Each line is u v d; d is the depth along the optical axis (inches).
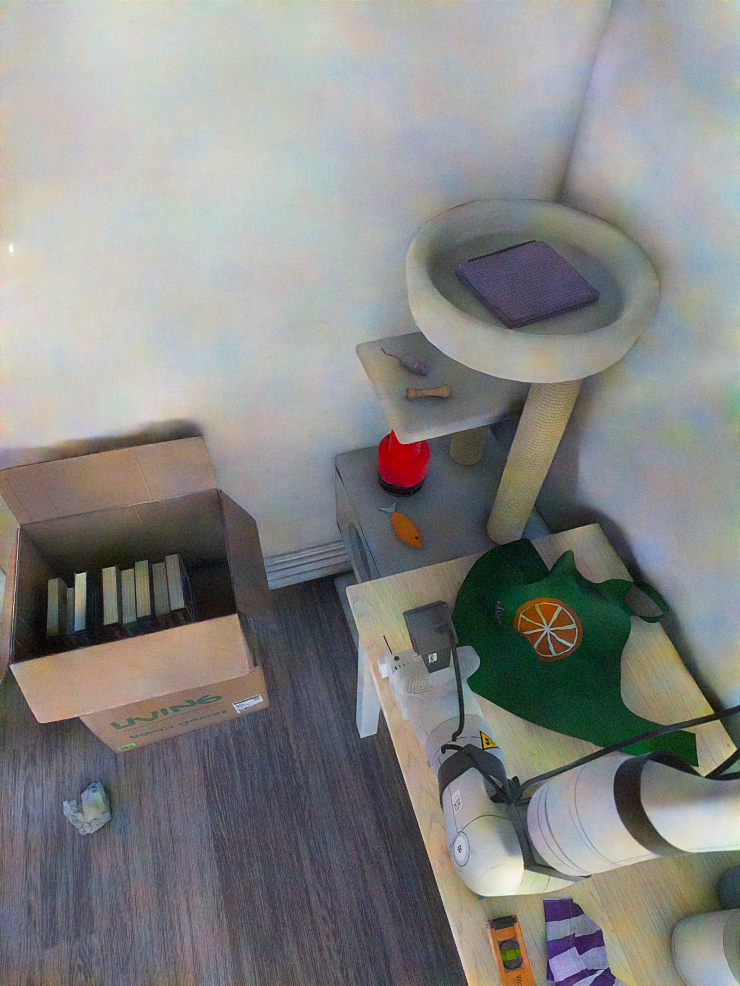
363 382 54.65
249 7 31.60
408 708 26.89
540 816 19.22
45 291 39.98
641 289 33.25
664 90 34.10
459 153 40.87
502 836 20.56
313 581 76.82
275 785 63.21
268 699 67.74
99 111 33.20
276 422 55.37
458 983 54.36
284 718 67.11
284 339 48.50
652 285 33.06
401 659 28.37
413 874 59.03
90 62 31.45
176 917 56.56
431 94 37.47
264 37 32.78
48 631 50.21
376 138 38.55
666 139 34.72
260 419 54.50
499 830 20.68
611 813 17.05
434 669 25.24
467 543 51.86
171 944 55.39
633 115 36.72
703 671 41.69
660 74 34.12
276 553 72.08
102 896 57.32
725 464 35.80
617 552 48.46
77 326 42.53
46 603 51.50
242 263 42.46
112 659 46.51
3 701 67.32
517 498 46.58
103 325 43.05
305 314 47.25
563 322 33.49
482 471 56.36
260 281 43.94
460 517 53.38
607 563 45.60
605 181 40.35
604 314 33.92
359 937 56.07
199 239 40.27
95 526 54.14
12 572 49.98
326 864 59.31
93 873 58.35
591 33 37.42
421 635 24.22
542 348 30.26
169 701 57.93
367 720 61.72
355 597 43.43
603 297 34.81
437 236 35.96
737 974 26.82
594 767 18.43
